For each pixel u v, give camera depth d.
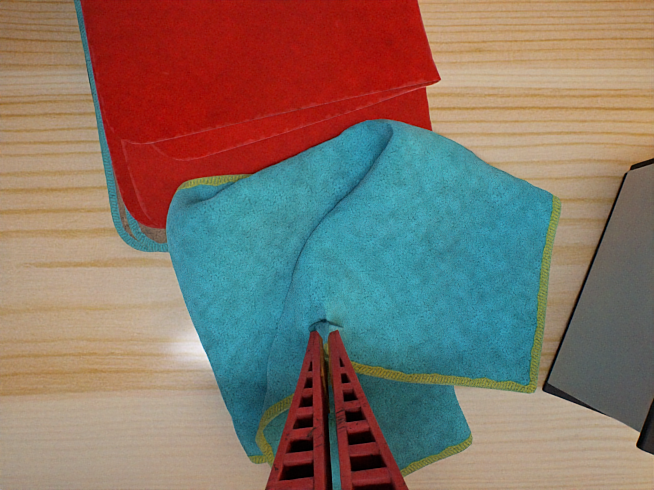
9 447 0.235
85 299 0.238
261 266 0.218
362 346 0.216
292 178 0.212
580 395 0.203
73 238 0.240
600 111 0.242
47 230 0.240
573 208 0.240
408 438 0.230
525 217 0.232
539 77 0.243
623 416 0.173
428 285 0.224
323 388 0.178
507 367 0.233
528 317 0.235
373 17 0.222
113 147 0.226
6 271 0.239
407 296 0.221
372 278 0.221
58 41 0.245
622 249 0.215
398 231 0.218
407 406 0.228
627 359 0.183
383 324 0.220
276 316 0.223
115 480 0.234
